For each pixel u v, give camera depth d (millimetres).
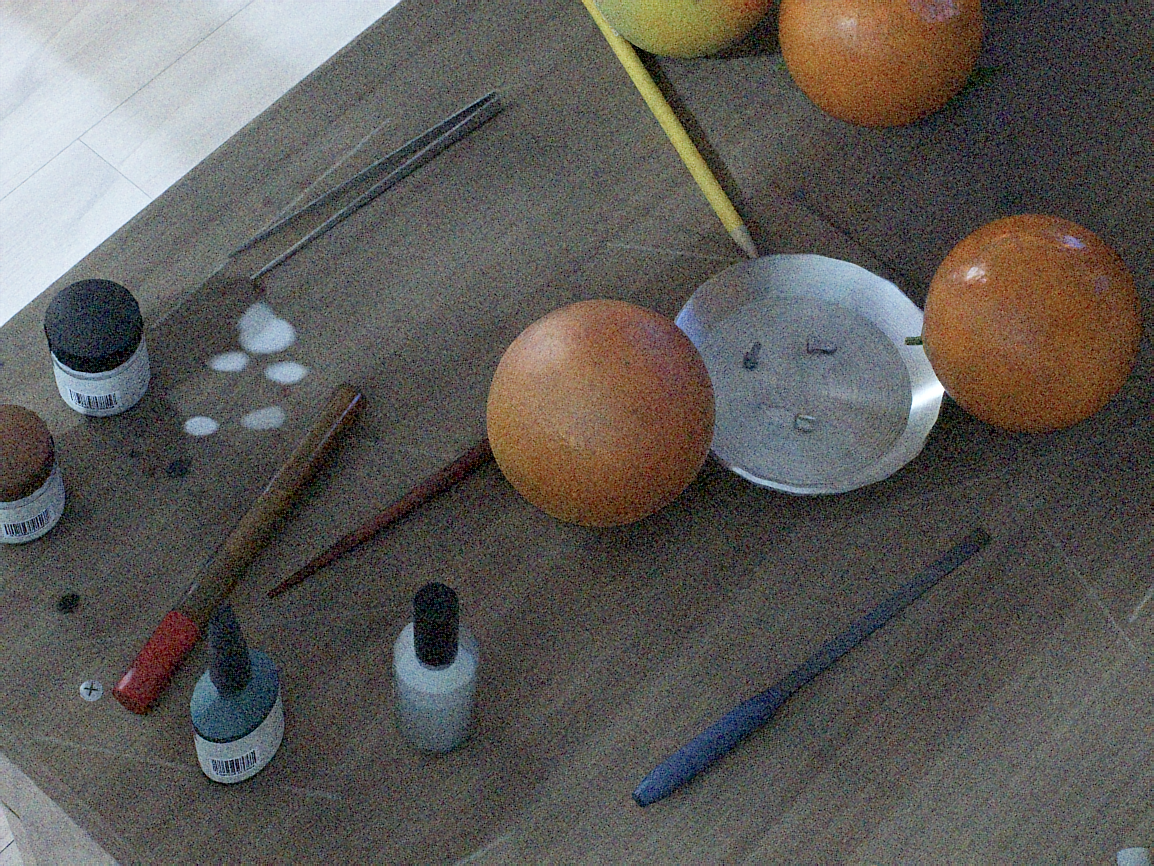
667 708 872
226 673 796
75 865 1042
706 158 988
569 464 853
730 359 938
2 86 1985
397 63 1003
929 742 870
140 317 893
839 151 993
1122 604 901
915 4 932
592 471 853
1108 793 864
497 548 899
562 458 853
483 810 850
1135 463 930
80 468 905
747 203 978
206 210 963
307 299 946
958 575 903
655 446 852
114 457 908
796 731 870
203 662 871
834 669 882
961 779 864
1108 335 873
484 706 868
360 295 948
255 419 919
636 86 999
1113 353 875
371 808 848
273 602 883
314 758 855
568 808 852
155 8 2031
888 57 935
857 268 946
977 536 908
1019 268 871
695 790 857
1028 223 886
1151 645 893
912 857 849
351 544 892
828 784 861
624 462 851
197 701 819
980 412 893
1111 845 855
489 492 910
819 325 947
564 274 957
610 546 901
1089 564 908
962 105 1008
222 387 925
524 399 857
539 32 1014
